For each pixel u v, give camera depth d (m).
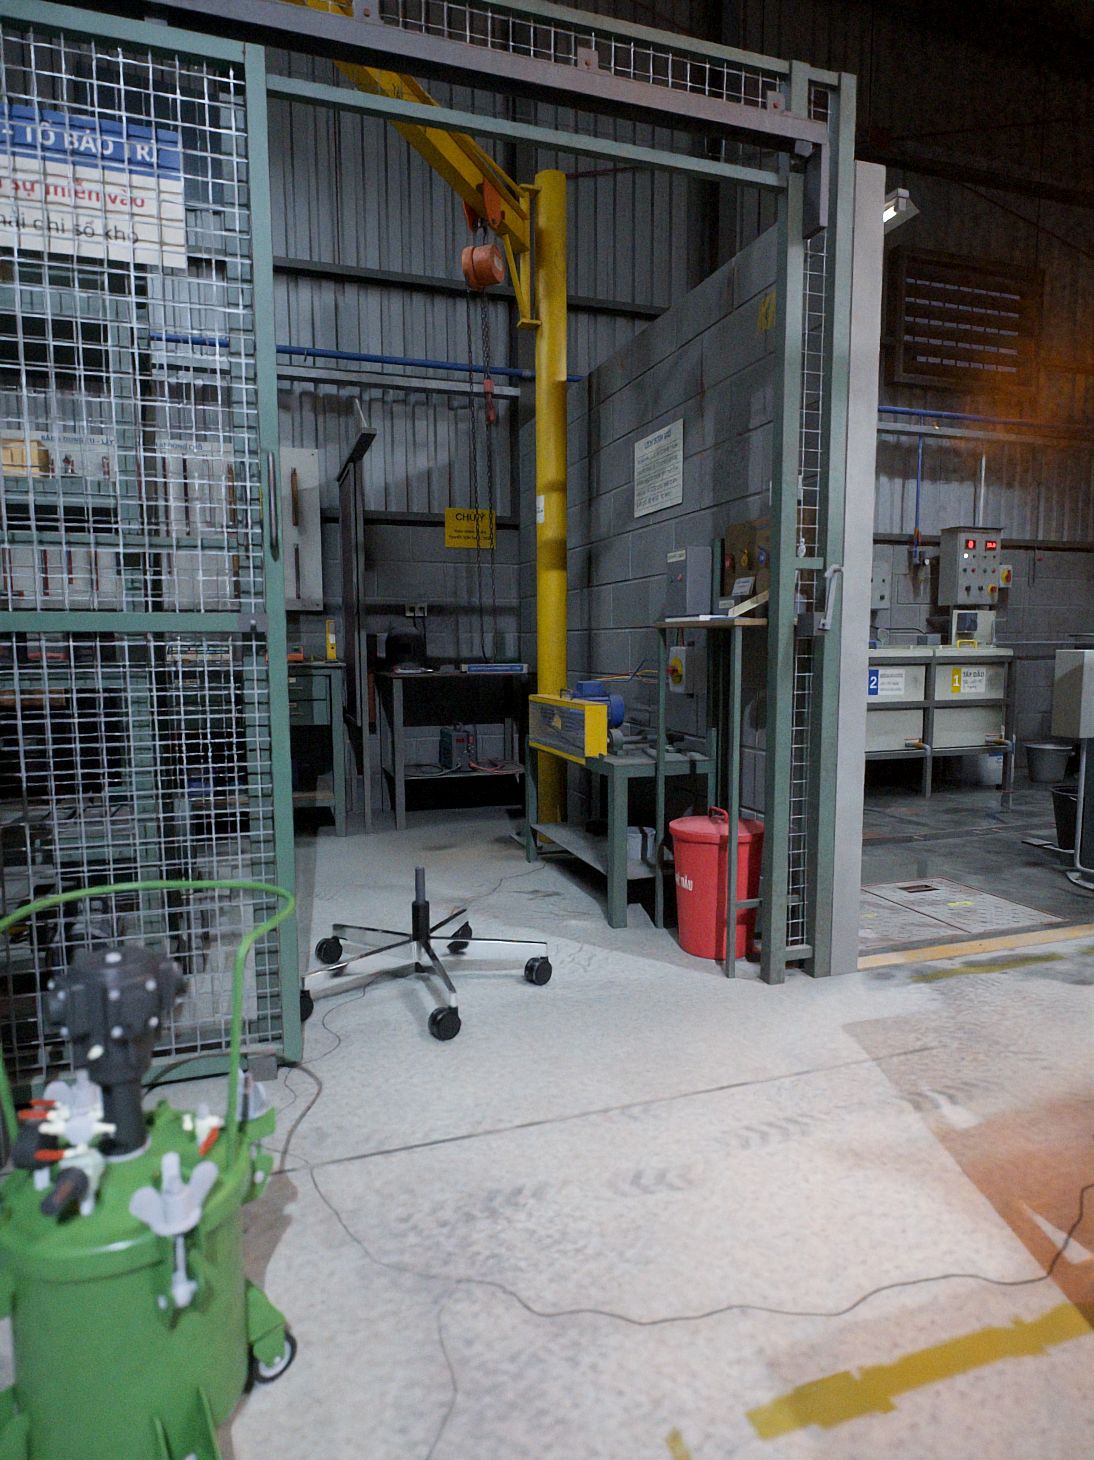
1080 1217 1.439
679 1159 1.605
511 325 5.117
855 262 2.274
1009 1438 1.040
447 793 5.150
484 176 3.420
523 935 2.842
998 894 3.278
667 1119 1.740
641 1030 2.141
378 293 4.840
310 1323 1.222
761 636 2.743
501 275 3.445
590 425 4.019
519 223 3.749
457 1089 1.861
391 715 4.998
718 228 5.231
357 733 4.945
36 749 4.432
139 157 1.726
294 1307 1.251
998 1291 1.276
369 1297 1.270
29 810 3.904
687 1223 1.428
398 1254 1.359
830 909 2.458
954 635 5.915
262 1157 1.080
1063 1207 1.464
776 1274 1.312
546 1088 1.864
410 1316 1.233
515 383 5.094
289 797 1.887
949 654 5.247
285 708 1.866
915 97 5.815
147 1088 1.872
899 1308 1.244
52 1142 0.946
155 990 0.933
